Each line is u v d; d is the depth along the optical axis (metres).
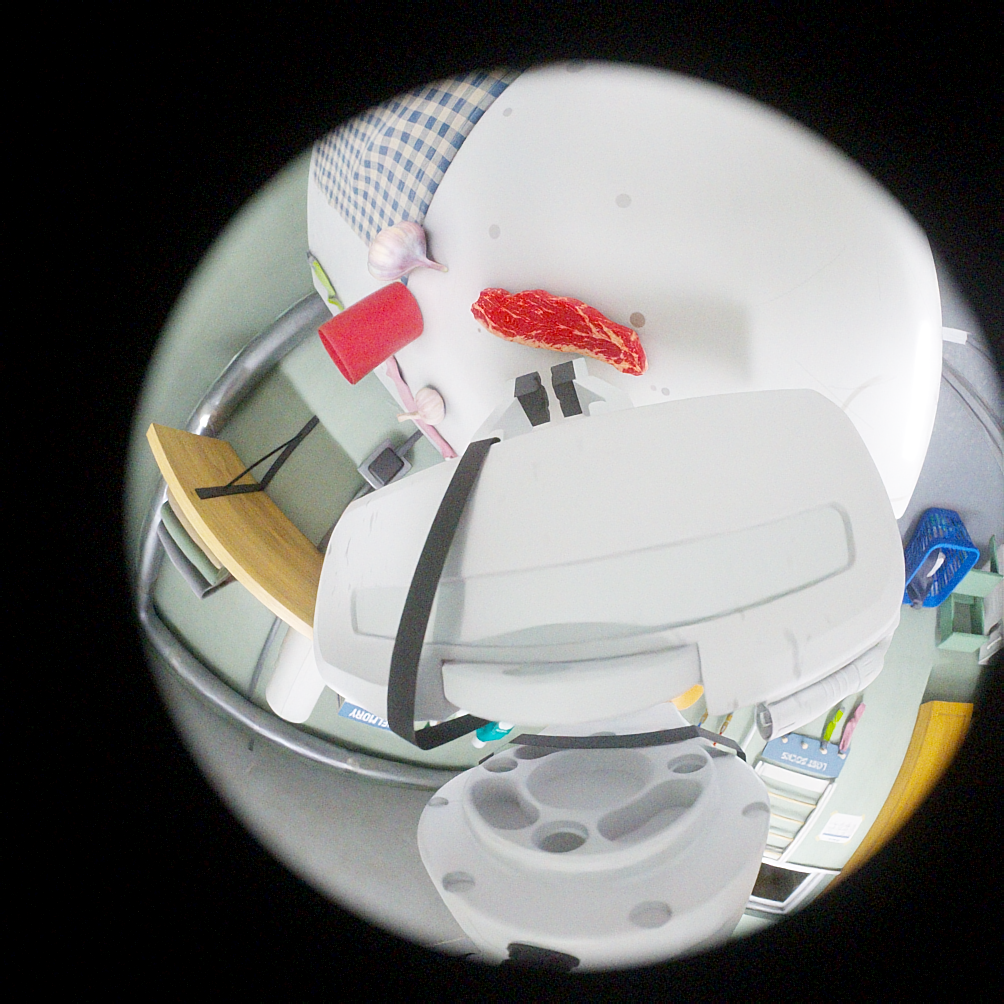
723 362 0.100
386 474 0.524
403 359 0.283
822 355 0.062
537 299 0.116
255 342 0.173
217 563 0.135
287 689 0.202
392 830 0.298
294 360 0.321
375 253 0.077
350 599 0.061
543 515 0.054
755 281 0.059
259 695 0.242
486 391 0.243
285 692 0.197
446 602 0.054
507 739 0.986
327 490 0.473
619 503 0.051
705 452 0.050
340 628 0.055
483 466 0.064
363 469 0.506
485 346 0.187
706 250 0.060
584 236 0.079
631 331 0.113
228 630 0.209
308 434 0.409
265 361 0.224
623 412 0.061
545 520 0.053
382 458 0.511
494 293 0.124
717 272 0.066
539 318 0.129
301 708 0.216
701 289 0.077
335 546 0.071
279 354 0.255
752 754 0.651
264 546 0.238
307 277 0.215
